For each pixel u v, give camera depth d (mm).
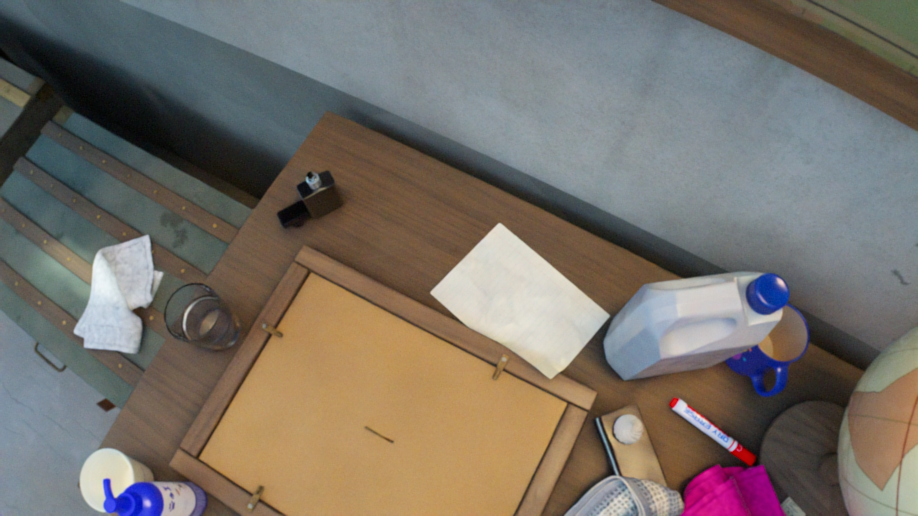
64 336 1014
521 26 578
